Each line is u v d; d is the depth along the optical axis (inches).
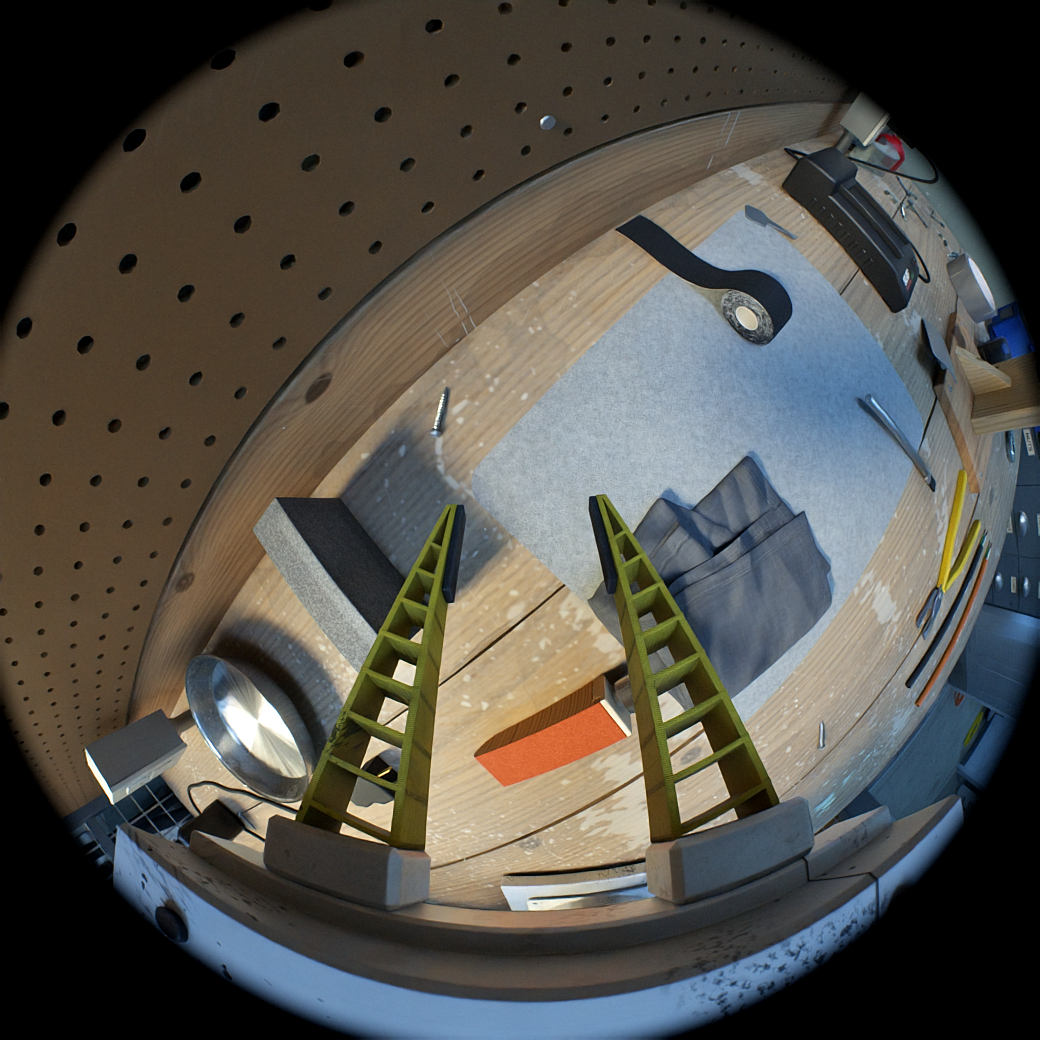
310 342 4.96
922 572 7.34
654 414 8.28
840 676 7.88
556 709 8.46
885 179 5.86
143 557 4.61
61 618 2.68
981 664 20.82
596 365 8.39
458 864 9.38
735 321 7.60
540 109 3.13
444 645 9.09
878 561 7.68
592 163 5.20
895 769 36.34
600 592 7.99
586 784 8.83
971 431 5.97
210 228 2.04
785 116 4.62
